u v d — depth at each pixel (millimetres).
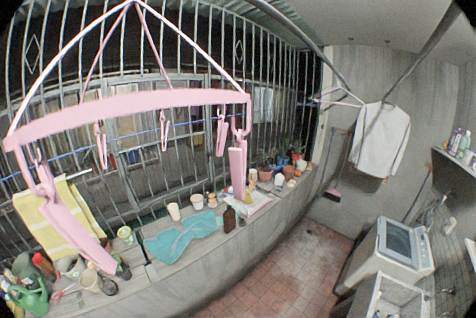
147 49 1886
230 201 1187
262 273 1419
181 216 1004
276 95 5121
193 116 3231
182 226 916
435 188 691
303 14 773
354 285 839
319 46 1271
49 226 256
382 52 843
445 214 438
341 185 1719
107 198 2220
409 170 991
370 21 540
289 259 1569
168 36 2017
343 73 1280
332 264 1403
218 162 4072
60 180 295
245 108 3966
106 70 1557
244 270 1325
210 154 1140
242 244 1049
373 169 995
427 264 369
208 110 996
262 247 1408
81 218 371
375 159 956
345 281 935
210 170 1191
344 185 1685
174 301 706
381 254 667
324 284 1185
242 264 1216
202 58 2699
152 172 2829
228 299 1132
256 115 4716
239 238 979
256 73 3920
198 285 834
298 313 940
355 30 758
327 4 558
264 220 1169
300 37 344
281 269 1450
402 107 907
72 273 349
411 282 425
